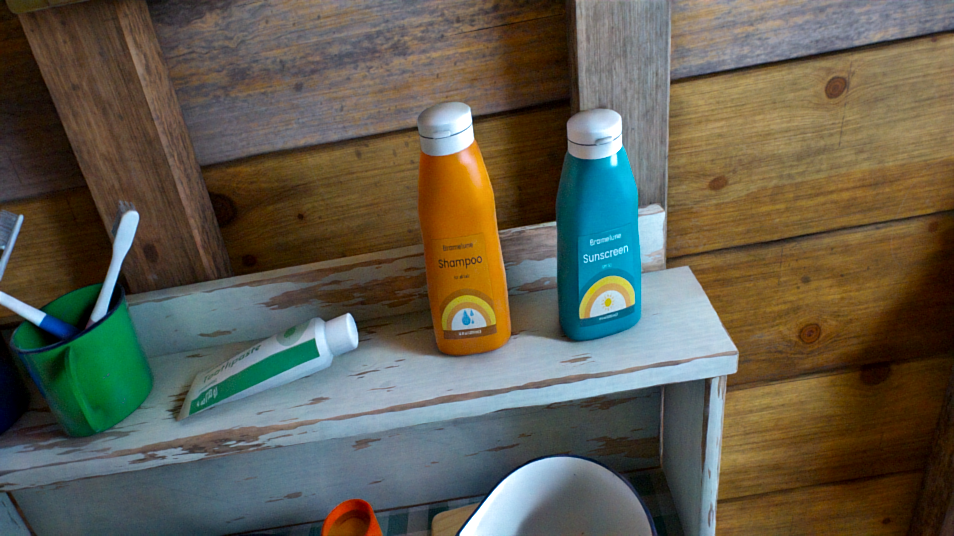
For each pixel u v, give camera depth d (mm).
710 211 617
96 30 477
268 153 574
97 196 534
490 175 591
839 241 637
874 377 716
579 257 458
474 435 637
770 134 585
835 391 722
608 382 461
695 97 566
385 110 560
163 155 521
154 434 484
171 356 572
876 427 749
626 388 465
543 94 560
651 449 655
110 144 515
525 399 465
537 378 465
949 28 549
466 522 363
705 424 491
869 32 548
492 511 378
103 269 617
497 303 481
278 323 570
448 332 490
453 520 610
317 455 640
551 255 551
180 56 533
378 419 468
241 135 565
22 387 537
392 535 650
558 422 634
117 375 491
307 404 484
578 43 496
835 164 600
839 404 731
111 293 476
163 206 541
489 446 644
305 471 649
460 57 543
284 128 563
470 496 677
